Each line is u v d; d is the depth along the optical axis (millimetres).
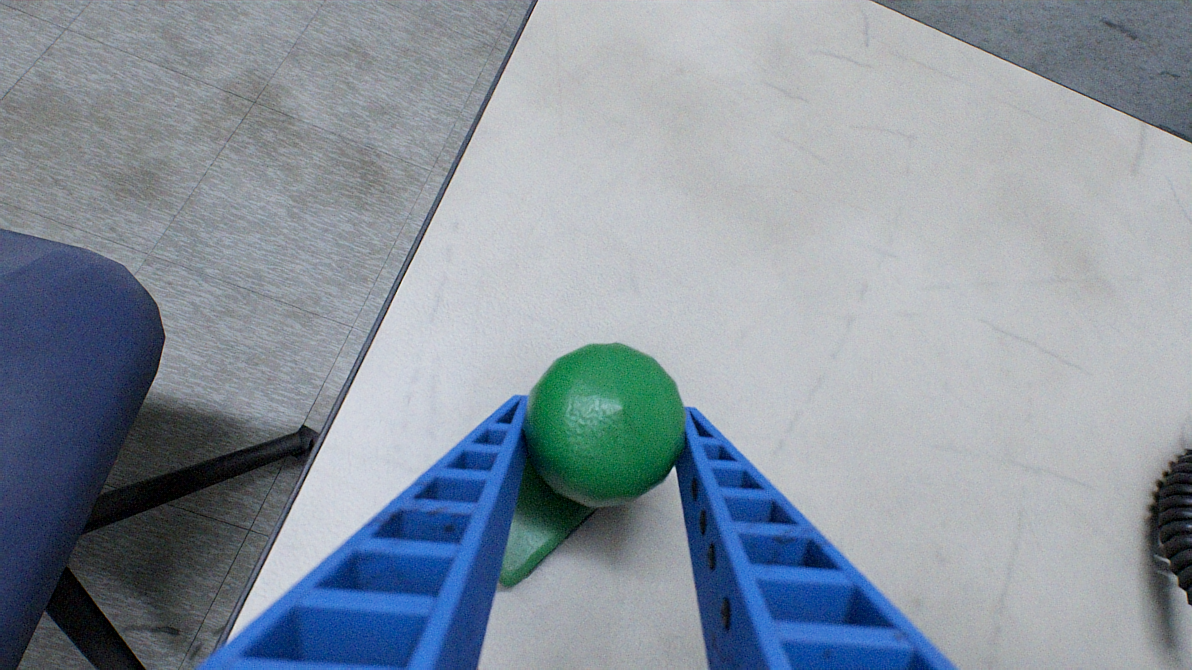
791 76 224
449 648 59
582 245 180
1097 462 195
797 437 174
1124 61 1165
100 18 975
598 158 192
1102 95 1236
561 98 197
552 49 203
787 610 71
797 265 195
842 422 179
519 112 191
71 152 893
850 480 174
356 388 152
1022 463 188
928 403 188
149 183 903
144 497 675
